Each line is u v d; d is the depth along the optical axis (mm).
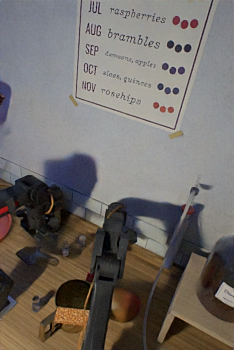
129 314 848
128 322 899
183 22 676
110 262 658
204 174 840
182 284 825
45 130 1085
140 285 1023
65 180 1166
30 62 964
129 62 789
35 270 1021
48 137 1095
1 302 827
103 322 659
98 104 907
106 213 900
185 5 657
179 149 842
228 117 730
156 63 754
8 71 1034
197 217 927
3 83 1076
